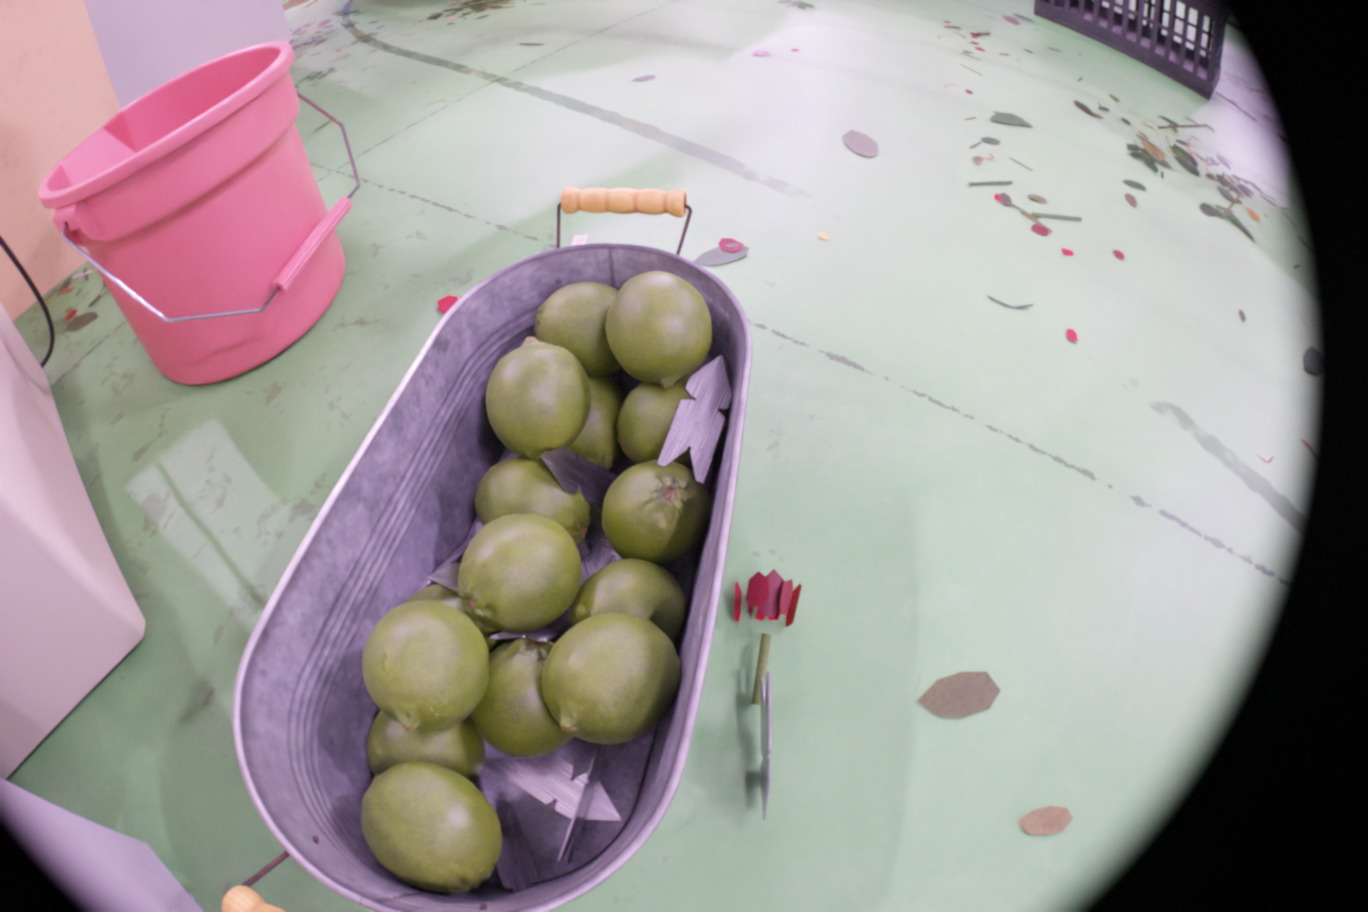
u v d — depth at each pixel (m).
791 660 0.360
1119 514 0.368
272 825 0.211
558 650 0.287
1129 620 0.310
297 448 0.538
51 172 0.499
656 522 0.362
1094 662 0.300
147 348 0.594
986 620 0.346
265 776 0.240
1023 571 0.362
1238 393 0.403
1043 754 0.271
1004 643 0.332
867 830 0.273
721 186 0.734
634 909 0.264
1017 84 0.911
